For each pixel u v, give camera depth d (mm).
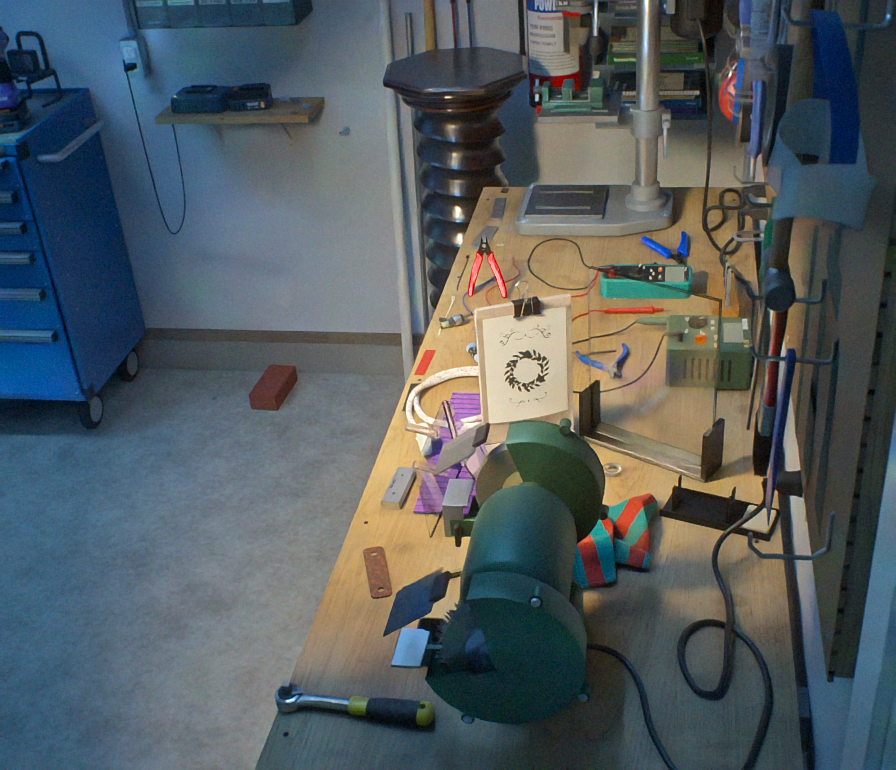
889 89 887
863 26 886
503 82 2854
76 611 3003
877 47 949
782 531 1847
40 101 3472
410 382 2068
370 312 3806
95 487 3465
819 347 1255
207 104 3355
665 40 3019
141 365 4047
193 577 3087
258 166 3592
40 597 3058
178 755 2576
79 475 3524
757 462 1325
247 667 2792
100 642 2899
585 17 2385
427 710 1385
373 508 1764
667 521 1692
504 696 1276
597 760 1335
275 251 3741
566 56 3105
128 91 3526
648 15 2358
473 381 2057
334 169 3557
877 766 962
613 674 1446
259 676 2765
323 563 3101
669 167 3388
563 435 1466
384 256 3689
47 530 3302
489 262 2281
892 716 925
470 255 2496
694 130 3318
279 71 3419
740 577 1581
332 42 3348
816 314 1294
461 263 2465
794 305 1534
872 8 981
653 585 1578
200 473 3491
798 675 1564
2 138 3202
